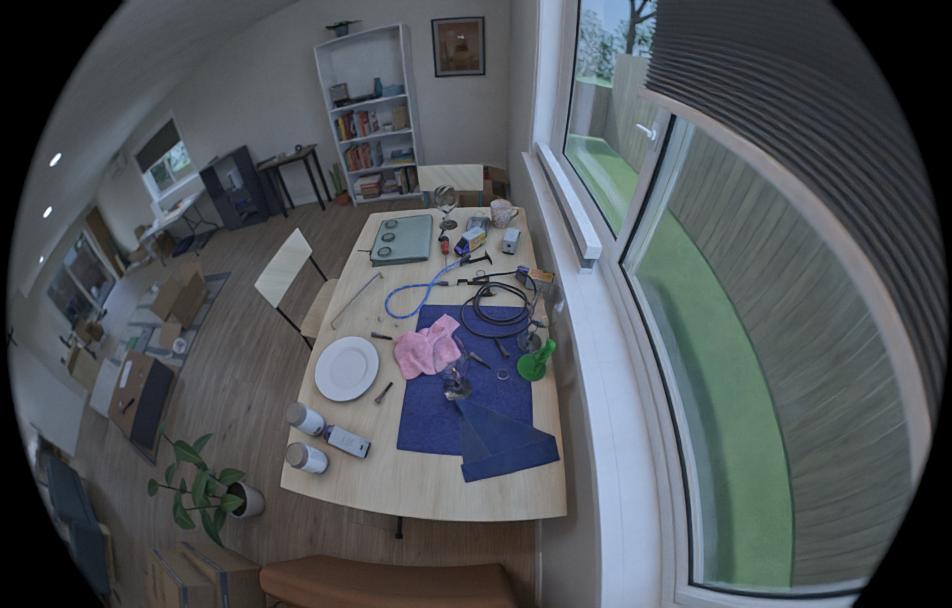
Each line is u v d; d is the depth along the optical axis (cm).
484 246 104.0
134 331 172.0
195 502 51.8
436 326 78.8
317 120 207.6
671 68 22.5
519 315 82.9
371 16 128.5
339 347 76.6
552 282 91.1
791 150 10.2
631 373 55.3
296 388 146.2
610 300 67.9
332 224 251.7
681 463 35.7
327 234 241.3
